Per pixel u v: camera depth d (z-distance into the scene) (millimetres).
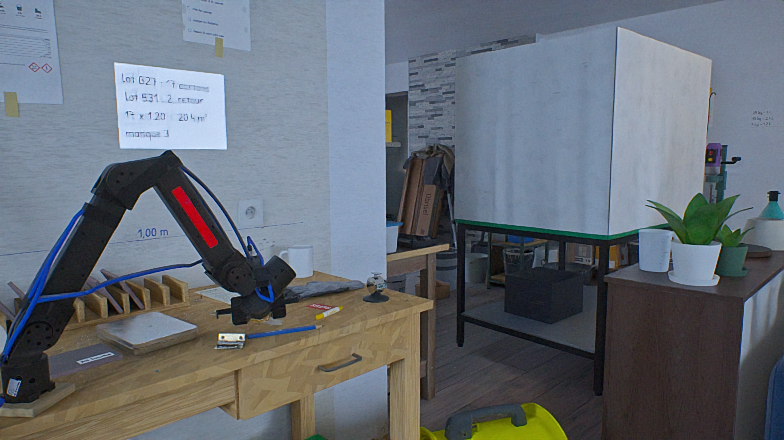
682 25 4491
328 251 1877
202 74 1499
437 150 6290
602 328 2598
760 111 4149
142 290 1274
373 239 2030
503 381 2826
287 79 1700
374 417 2114
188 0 1453
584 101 2551
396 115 9795
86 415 808
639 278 1788
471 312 3317
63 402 812
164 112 1432
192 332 1085
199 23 1480
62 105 1262
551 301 3057
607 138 2483
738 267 1817
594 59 2494
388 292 1466
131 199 831
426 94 6455
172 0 1424
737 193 4310
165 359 984
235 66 1569
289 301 1113
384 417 2156
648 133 2718
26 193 1225
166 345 1043
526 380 2837
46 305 786
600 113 2496
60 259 800
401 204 6566
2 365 766
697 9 4400
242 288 960
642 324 1761
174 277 1489
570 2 4290
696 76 3101
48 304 788
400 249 2385
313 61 1766
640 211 2745
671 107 2885
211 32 1506
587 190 2574
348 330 1178
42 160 1242
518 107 2839
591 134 2536
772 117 4097
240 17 1566
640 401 1788
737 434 1697
